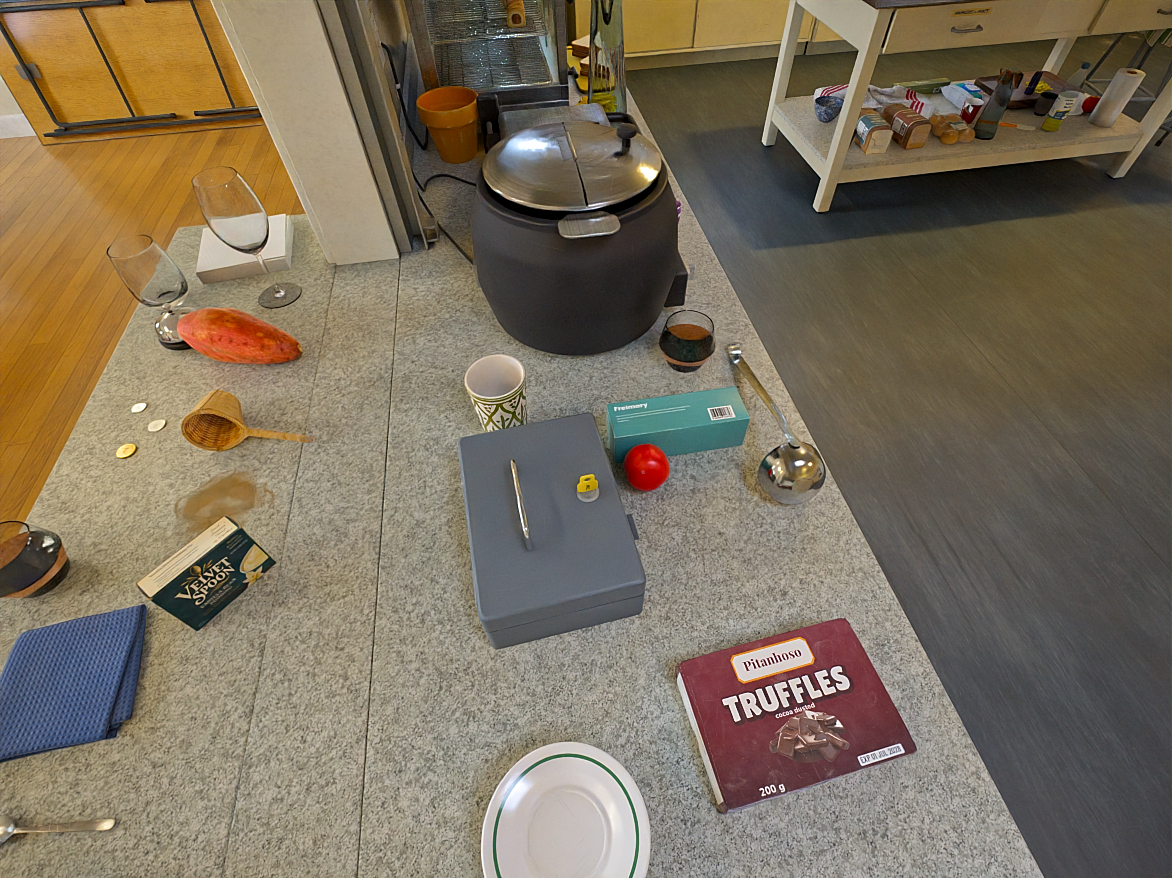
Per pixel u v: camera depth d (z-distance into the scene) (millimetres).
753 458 808
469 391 738
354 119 937
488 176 790
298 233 1198
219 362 956
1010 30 2309
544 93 1398
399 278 1093
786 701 575
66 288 2604
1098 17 2334
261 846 538
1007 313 2354
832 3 2481
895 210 2859
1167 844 1247
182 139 3544
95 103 3445
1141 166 3078
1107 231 2705
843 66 4045
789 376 2156
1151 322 2300
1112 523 1739
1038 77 2956
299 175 980
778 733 557
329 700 618
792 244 2695
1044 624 1552
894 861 521
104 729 596
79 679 629
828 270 2563
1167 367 2142
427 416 871
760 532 734
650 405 792
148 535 751
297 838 542
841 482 1854
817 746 549
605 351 918
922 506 1791
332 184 1001
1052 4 2278
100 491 797
